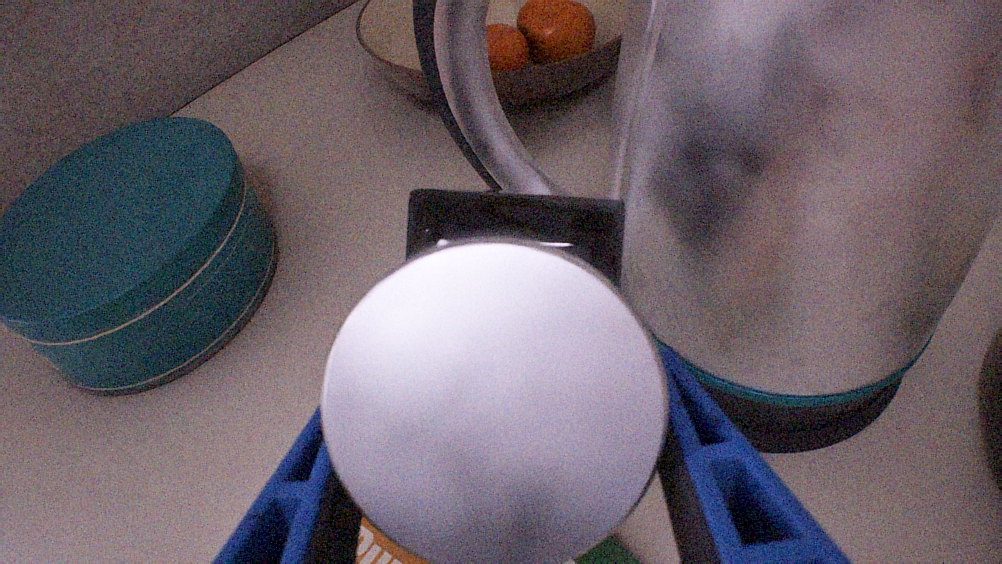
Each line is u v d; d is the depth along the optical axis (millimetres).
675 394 83
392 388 72
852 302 202
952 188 168
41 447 338
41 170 519
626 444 71
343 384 72
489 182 256
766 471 68
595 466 71
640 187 235
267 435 327
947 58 141
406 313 71
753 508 69
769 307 215
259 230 386
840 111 159
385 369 72
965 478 260
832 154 167
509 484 72
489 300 70
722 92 178
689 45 180
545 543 72
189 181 355
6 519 309
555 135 455
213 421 336
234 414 338
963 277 213
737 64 169
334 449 73
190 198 345
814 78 157
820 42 151
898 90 149
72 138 529
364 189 444
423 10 197
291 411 335
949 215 175
